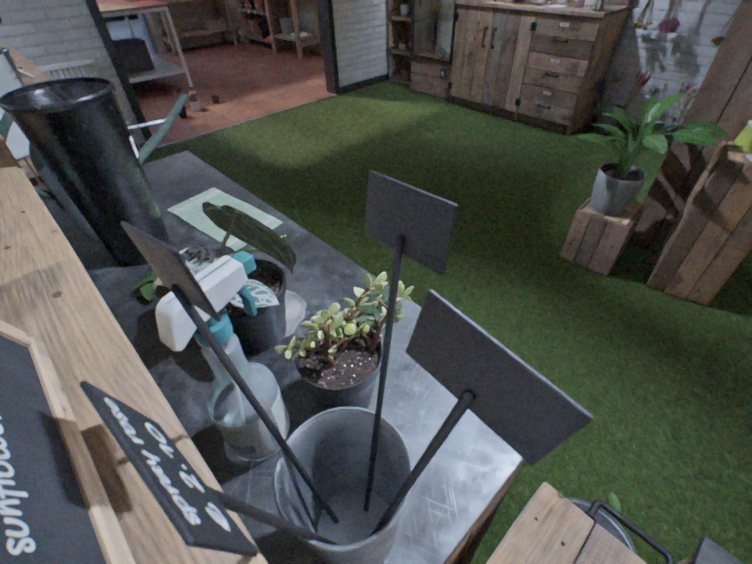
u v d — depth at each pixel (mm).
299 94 4382
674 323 1750
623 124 1642
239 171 2979
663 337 1699
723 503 1199
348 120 3747
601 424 1400
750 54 1526
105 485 241
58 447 236
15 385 250
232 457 468
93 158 600
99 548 199
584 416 124
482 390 154
